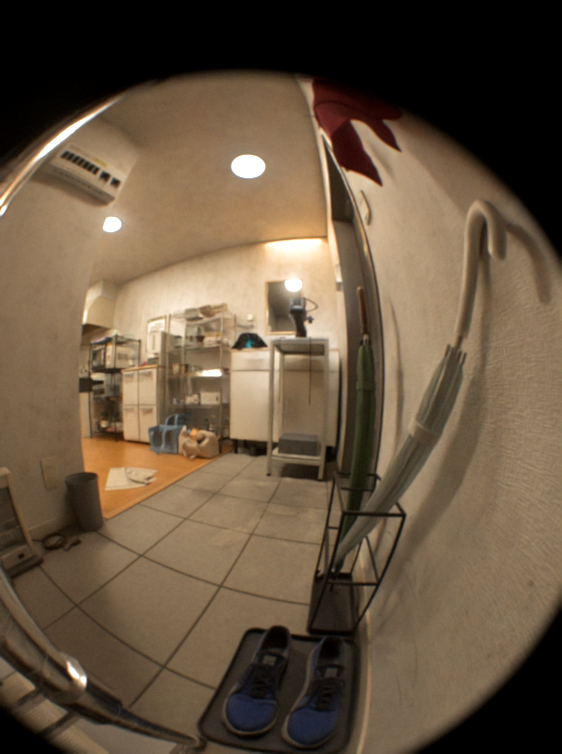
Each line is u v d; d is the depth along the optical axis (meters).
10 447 0.504
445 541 0.180
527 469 0.068
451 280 0.151
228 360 2.318
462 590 0.110
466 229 0.067
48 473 0.660
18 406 0.529
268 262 1.986
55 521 0.670
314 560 0.650
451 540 0.167
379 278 0.459
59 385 0.694
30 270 0.420
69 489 0.679
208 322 2.328
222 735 0.115
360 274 1.135
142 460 1.773
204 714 0.160
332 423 1.705
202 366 2.431
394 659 0.159
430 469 0.262
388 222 0.270
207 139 0.525
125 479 1.302
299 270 1.898
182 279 2.354
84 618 0.337
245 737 0.111
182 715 0.155
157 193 1.066
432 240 0.153
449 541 0.171
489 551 0.094
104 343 2.519
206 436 1.877
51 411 0.672
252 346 1.838
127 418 2.394
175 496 1.144
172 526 0.855
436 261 0.168
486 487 0.125
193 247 2.052
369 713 0.099
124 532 0.767
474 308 0.124
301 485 1.323
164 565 0.618
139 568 0.583
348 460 1.385
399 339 0.396
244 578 0.582
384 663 0.176
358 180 0.305
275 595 0.510
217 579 0.575
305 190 1.061
